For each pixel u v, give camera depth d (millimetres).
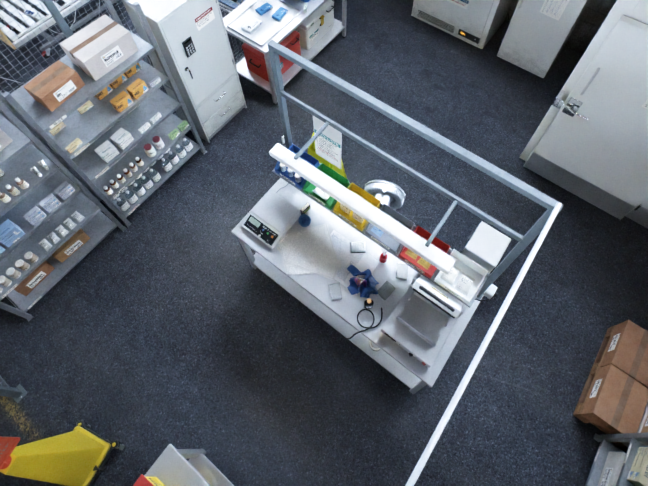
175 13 3701
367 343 3749
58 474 3016
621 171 4093
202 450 3448
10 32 5263
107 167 3876
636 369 3510
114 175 4231
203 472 3290
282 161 2714
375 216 2514
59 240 3895
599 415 3349
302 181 3324
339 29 5695
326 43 5567
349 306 3247
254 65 5076
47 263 4023
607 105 3714
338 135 2870
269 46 2634
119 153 3936
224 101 4869
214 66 4440
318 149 3196
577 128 4063
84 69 3396
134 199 4421
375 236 3174
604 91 3643
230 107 4956
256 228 3499
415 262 3075
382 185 4318
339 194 2587
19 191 3325
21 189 3349
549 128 4263
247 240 3512
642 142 3753
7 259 3807
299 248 3473
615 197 4350
